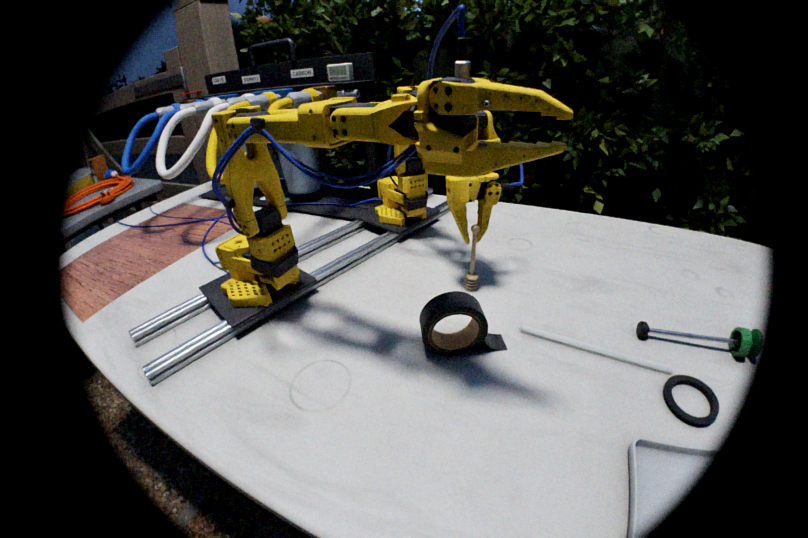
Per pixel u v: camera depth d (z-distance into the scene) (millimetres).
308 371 361
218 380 349
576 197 942
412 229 652
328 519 231
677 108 716
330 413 315
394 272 532
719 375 319
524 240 613
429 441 288
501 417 306
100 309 458
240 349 391
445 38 869
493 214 723
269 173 362
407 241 624
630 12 578
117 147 1543
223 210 805
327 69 641
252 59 736
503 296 468
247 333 416
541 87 775
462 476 259
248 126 276
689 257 542
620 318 417
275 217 384
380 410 318
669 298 446
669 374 332
